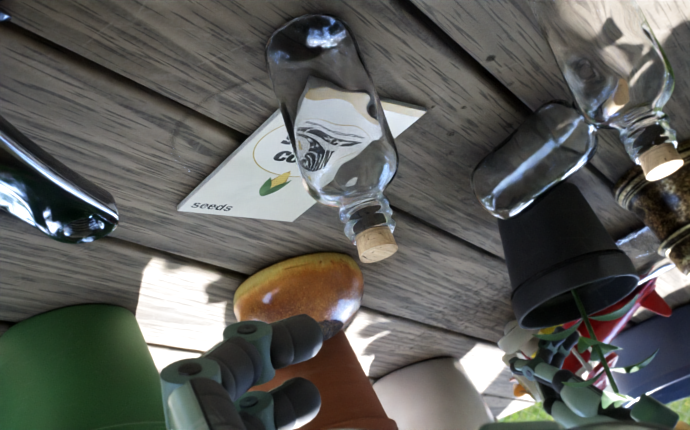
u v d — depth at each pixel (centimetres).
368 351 85.4
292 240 58.4
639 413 60.3
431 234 64.4
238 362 22.2
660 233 64.6
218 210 50.8
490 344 97.0
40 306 55.9
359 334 79.9
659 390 118.7
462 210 62.1
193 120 43.1
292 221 54.8
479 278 76.1
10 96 37.5
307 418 23.9
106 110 40.3
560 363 78.0
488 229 66.7
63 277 53.4
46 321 56.2
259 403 23.3
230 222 53.5
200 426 19.0
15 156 34.1
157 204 49.1
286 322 23.9
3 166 34.3
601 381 90.0
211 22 37.1
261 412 23.0
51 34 35.0
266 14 37.7
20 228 47.0
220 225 53.5
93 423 52.7
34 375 54.5
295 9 37.9
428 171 55.2
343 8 38.8
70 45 35.8
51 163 36.1
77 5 34.0
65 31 35.0
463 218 63.4
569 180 63.0
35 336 55.8
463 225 64.6
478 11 42.0
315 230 58.0
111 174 45.1
